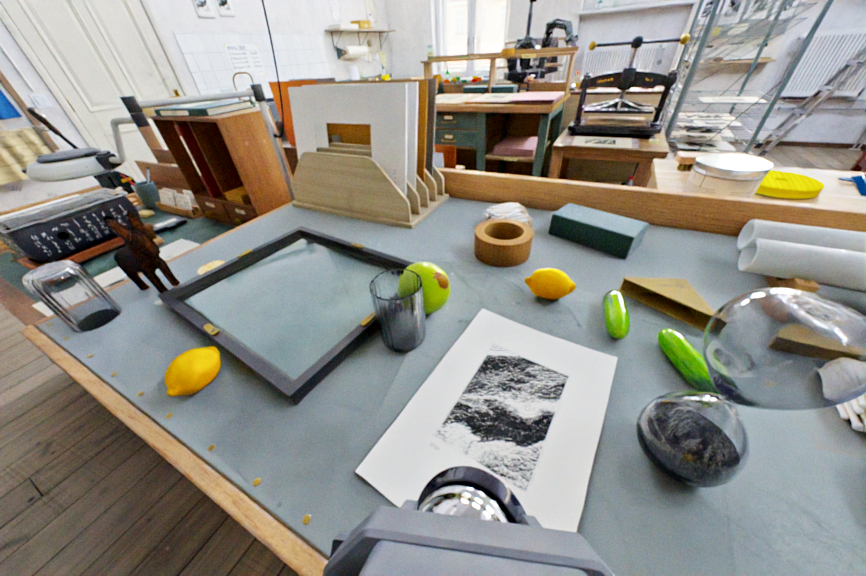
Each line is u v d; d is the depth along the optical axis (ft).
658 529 0.827
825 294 1.513
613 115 8.336
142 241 1.625
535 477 0.940
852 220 1.709
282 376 1.212
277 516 0.901
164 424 1.155
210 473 1.009
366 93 2.126
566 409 1.109
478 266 1.879
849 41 10.856
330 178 2.454
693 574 0.754
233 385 1.278
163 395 1.258
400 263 1.824
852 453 0.947
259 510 0.918
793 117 12.666
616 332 1.298
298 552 0.833
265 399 1.216
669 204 2.063
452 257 1.978
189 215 3.994
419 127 2.335
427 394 1.180
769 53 11.743
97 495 3.706
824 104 12.108
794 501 0.859
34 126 7.231
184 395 1.253
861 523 0.813
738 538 0.803
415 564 0.344
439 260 1.958
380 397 1.195
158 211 4.291
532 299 1.606
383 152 2.246
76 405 4.741
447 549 0.378
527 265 1.858
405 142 2.135
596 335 1.385
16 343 5.942
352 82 2.444
